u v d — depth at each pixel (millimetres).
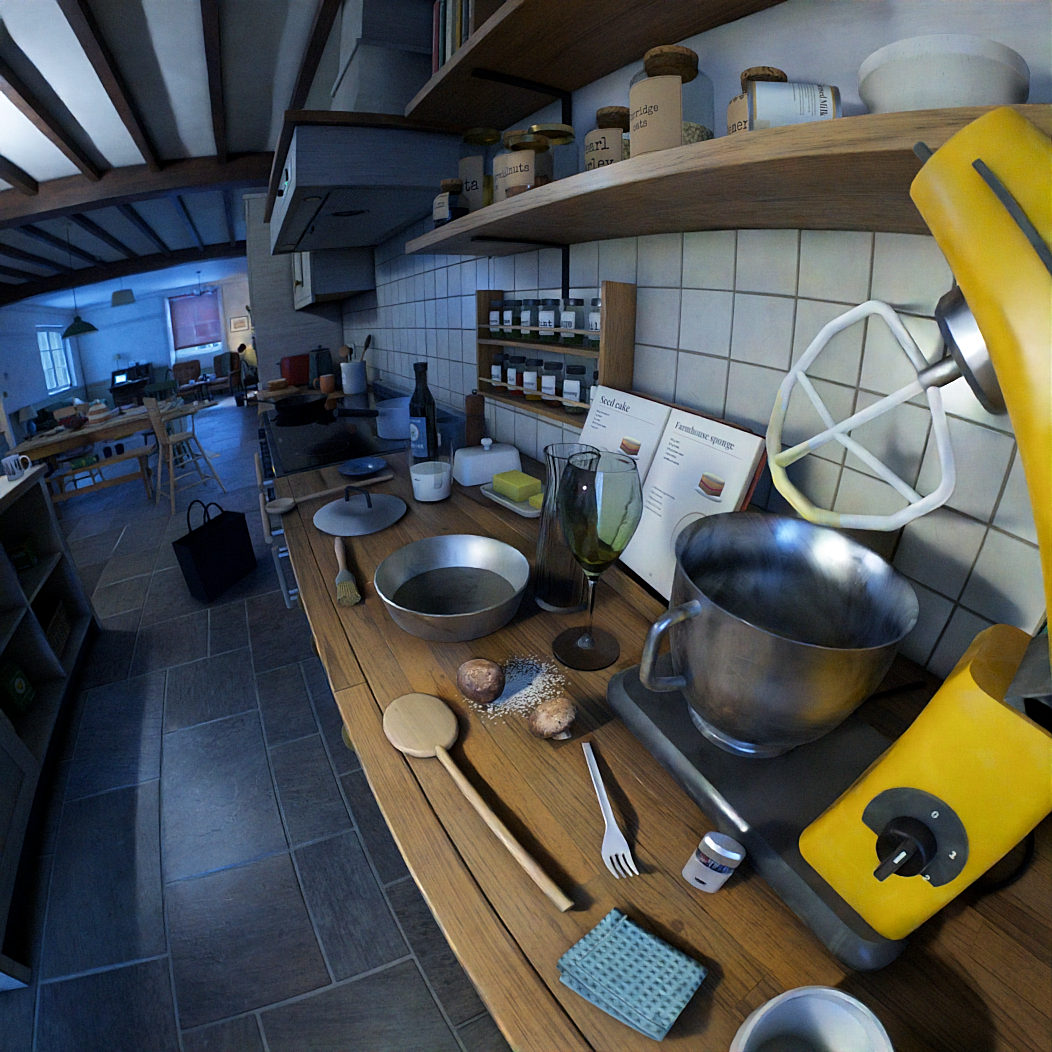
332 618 586
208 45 1019
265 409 1973
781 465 323
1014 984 136
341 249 1805
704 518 406
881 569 335
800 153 245
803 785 311
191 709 1473
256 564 2447
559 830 331
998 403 158
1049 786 120
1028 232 100
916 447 419
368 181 898
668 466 614
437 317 1464
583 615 599
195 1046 520
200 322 8693
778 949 218
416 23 967
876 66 199
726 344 622
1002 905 188
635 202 473
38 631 1226
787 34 346
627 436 691
